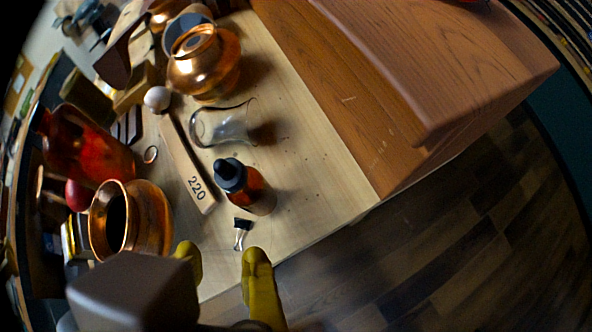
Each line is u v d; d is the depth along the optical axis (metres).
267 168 0.260
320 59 0.201
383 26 0.090
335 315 1.003
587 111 0.973
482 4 0.120
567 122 1.197
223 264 0.224
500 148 1.384
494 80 0.090
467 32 0.100
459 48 0.093
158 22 0.253
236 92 0.285
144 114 0.259
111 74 0.174
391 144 0.171
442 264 1.126
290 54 0.281
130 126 0.238
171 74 0.200
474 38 0.099
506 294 1.110
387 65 0.082
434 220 1.187
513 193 1.300
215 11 0.312
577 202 1.352
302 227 0.247
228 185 0.149
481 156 1.340
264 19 0.306
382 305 1.039
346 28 0.087
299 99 0.290
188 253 0.127
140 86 0.233
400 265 1.104
